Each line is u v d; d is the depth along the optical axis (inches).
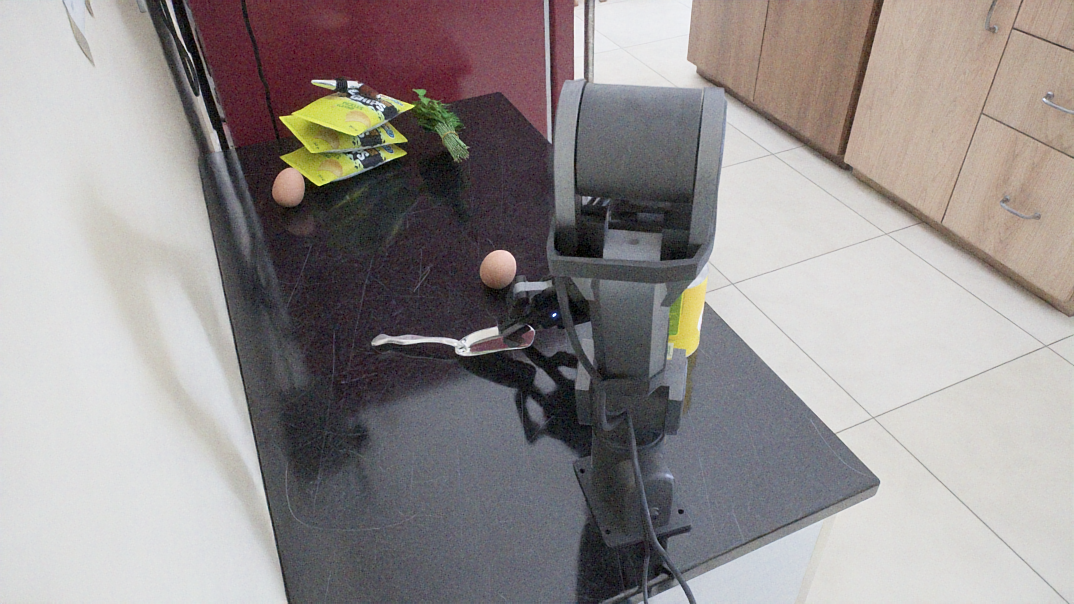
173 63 56.31
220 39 48.04
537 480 28.63
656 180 15.10
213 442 20.31
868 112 100.67
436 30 53.42
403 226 41.93
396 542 26.75
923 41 89.78
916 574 62.12
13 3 13.36
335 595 25.28
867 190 106.79
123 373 13.00
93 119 17.51
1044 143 80.08
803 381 78.99
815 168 111.75
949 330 84.34
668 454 29.40
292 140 50.00
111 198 16.73
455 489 28.41
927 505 67.12
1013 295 88.61
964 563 62.76
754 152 115.84
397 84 54.53
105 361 12.10
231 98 50.38
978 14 82.45
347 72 52.55
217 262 40.00
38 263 10.27
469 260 39.37
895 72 94.79
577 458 29.37
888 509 66.91
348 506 27.96
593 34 60.24
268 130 52.63
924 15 88.65
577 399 23.66
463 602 24.97
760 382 32.20
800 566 30.75
